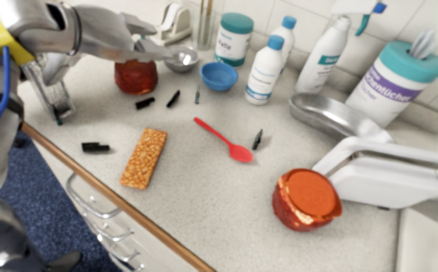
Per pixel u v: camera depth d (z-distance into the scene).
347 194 0.406
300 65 0.690
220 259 0.335
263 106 0.568
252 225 0.375
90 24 0.313
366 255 0.372
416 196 0.379
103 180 0.384
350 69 0.633
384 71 0.493
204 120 0.507
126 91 0.511
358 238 0.388
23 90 0.483
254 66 0.512
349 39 0.594
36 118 0.443
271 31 0.688
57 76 0.357
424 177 0.361
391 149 0.352
